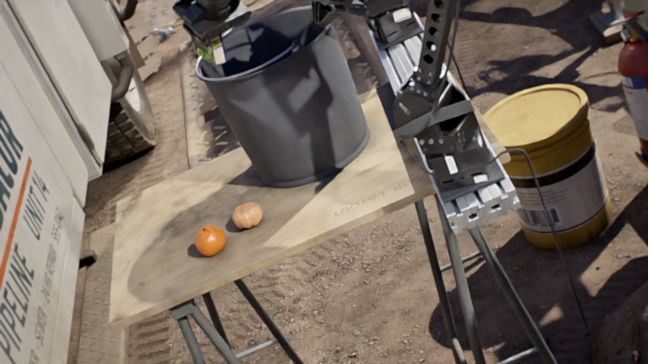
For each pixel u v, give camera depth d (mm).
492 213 1800
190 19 1913
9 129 2828
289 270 3535
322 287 3372
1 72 2968
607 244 2993
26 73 3212
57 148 3206
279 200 2163
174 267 2095
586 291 2856
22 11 3331
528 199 2988
